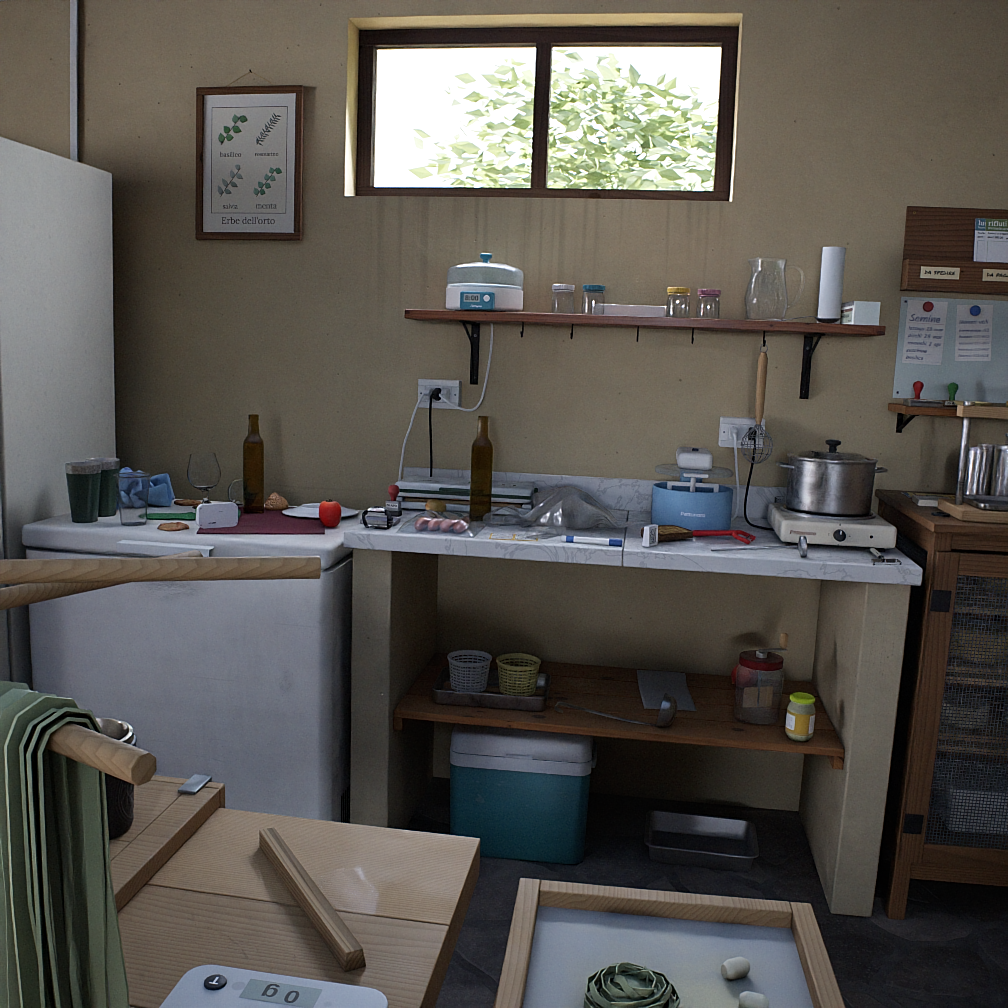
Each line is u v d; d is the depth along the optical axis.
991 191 2.552
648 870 2.530
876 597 2.211
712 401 2.749
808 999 0.857
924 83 2.538
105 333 2.828
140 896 0.910
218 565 0.405
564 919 0.976
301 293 2.886
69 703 0.304
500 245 2.777
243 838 1.030
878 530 2.294
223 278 2.917
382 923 0.886
